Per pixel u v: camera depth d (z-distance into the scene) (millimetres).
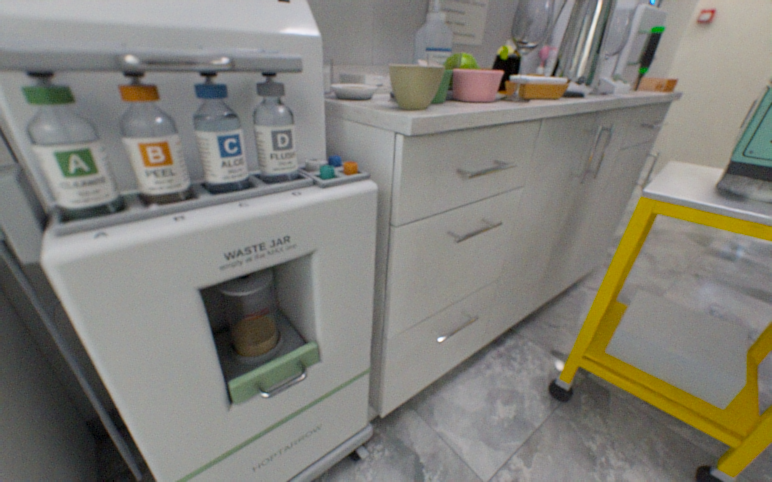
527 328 1439
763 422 768
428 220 711
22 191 364
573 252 1385
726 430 835
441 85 687
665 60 2029
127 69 355
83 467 819
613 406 1120
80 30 404
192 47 476
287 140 491
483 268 954
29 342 762
